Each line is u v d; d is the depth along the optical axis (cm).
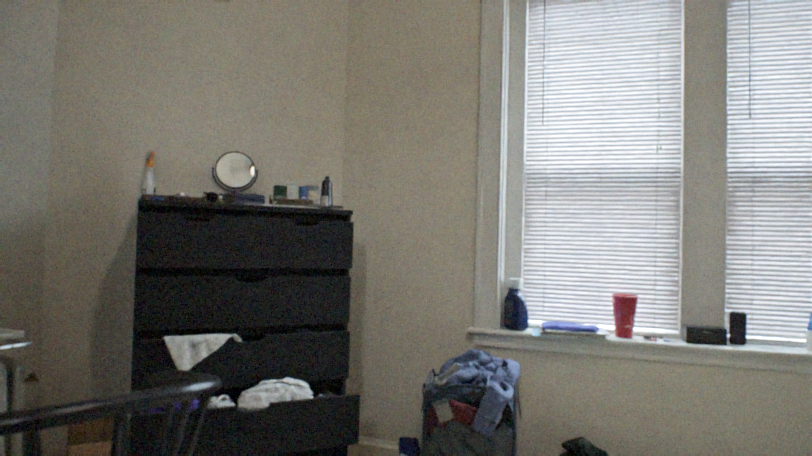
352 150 277.5
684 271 234.3
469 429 210.4
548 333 231.5
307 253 216.2
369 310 271.3
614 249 245.3
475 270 251.9
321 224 218.8
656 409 227.8
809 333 211.3
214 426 187.8
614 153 246.8
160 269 197.9
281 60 266.0
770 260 225.0
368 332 271.1
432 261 261.8
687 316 233.2
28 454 92.2
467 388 208.2
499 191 250.5
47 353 221.8
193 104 248.1
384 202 270.8
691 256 233.6
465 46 260.4
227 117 254.6
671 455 225.2
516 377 216.6
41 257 220.7
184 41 246.7
